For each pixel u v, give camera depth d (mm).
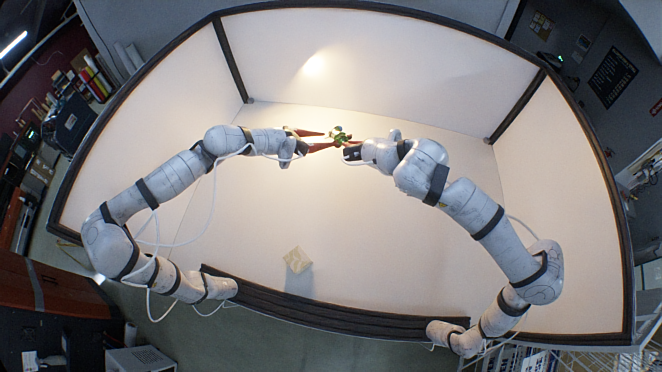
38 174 1555
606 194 312
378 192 1067
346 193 1066
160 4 1046
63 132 964
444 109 1148
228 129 395
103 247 175
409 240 946
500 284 806
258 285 814
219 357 1203
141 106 599
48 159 1989
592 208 380
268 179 1107
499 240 247
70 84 2846
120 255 205
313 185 1089
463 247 917
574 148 500
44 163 1751
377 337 710
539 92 717
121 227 239
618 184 934
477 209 266
